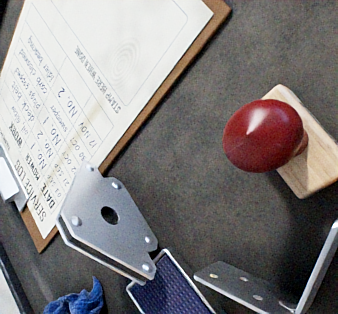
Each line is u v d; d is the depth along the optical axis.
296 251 0.183
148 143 0.249
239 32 0.187
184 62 0.212
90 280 0.331
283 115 0.117
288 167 0.165
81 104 0.291
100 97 0.272
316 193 0.171
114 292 0.306
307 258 0.179
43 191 0.361
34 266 0.414
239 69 0.191
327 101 0.162
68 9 0.284
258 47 0.181
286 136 0.118
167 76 0.223
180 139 0.227
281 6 0.170
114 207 0.249
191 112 0.218
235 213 0.206
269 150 0.121
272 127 0.118
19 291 0.445
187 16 0.204
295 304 0.171
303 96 0.169
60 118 0.317
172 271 0.237
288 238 0.185
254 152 0.124
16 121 0.381
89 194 0.241
